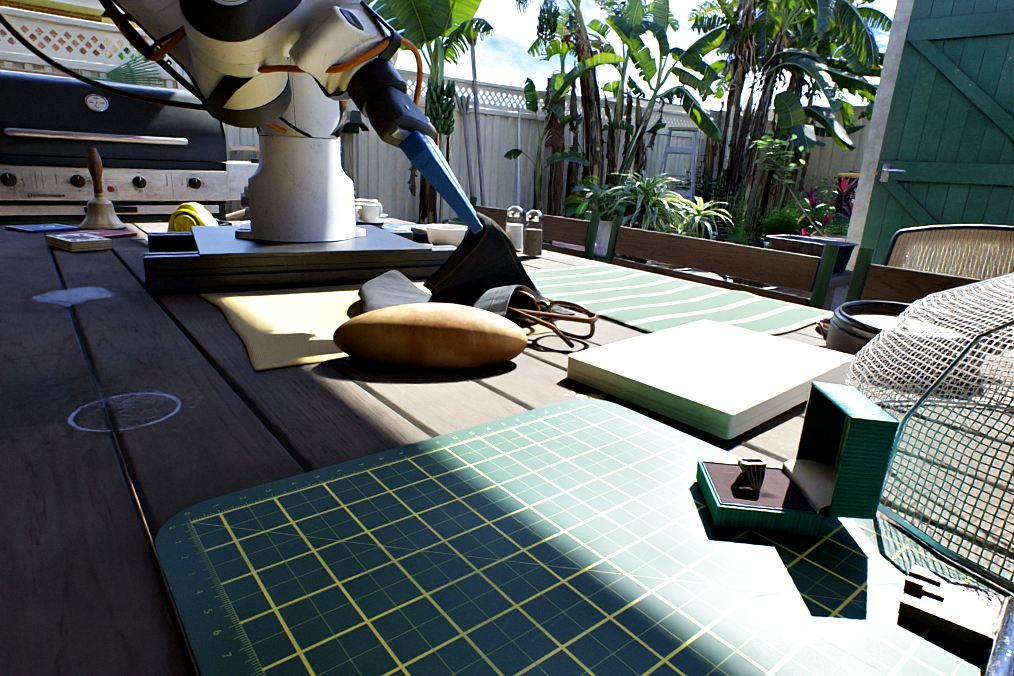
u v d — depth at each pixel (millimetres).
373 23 603
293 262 773
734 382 445
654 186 5646
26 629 214
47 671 198
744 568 262
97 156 1201
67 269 821
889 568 267
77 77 688
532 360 540
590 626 224
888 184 3934
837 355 520
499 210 1641
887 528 298
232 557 251
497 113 6585
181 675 199
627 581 250
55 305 638
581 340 609
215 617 218
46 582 237
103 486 306
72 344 518
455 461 342
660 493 320
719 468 323
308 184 819
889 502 332
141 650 208
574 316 580
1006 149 3552
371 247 812
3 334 535
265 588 234
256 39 567
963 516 320
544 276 935
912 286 892
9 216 1982
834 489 279
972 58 3576
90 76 4277
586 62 6103
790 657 214
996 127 3562
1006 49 3478
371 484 313
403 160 6071
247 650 204
